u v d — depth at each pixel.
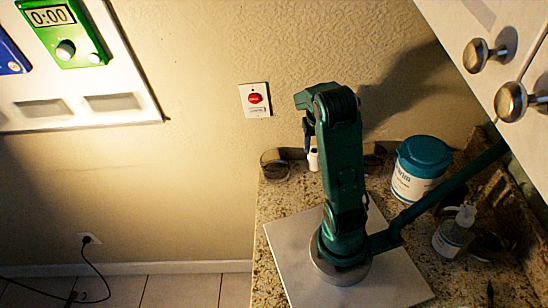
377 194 0.890
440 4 0.377
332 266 0.714
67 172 1.099
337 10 0.658
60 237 1.480
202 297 1.656
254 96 0.817
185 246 1.523
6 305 1.752
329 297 0.714
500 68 0.273
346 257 0.668
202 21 0.682
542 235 0.662
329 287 0.728
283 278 0.754
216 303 1.627
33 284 1.817
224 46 0.725
